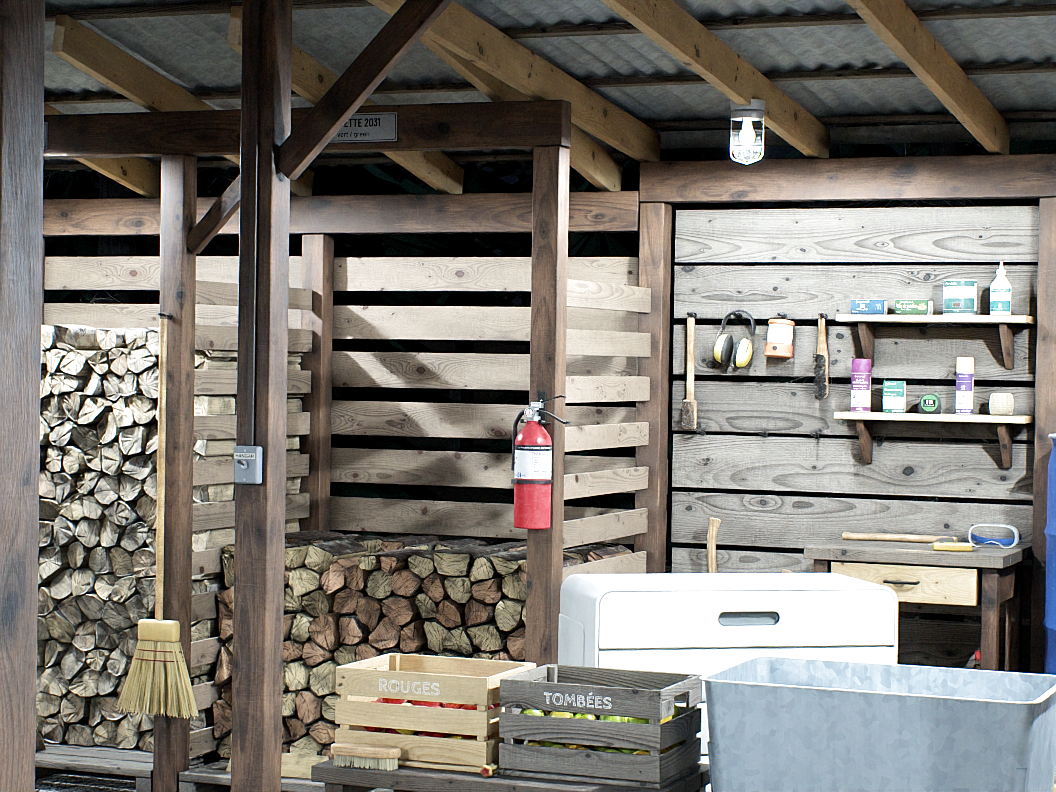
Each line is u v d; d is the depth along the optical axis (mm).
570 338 7041
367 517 8268
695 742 5285
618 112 7512
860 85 7155
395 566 7353
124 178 8360
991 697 5158
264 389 5198
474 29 6406
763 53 6853
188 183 7349
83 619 7837
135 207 8530
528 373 8023
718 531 7763
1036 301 7348
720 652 5827
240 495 5224
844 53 6744
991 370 7405
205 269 8517
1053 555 6867
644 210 7758
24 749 2736
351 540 7751
